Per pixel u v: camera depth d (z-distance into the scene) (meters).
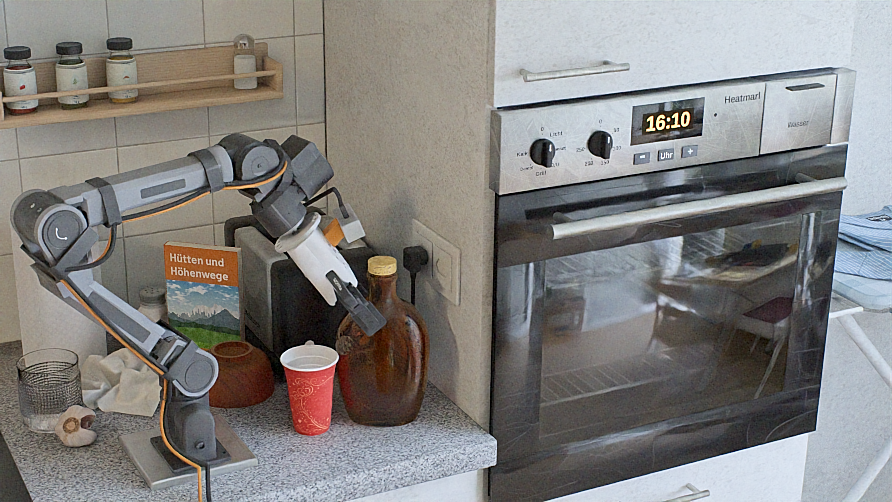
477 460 1.974
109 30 2.171
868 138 2.972
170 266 2.163
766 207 2.095
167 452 1.899
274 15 2.284
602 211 1.960
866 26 2.871
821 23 2.054
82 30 2.152
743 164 2.048
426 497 2.002
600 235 1.971
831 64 2.087
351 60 2.243
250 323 2.227
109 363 2.064
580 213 1.944
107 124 2.216
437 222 2.049
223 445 1.930
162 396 1.868
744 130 2.029
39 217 1.659
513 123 1.848
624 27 1.901
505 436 2.009
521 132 1.858
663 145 1.971
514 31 1.826
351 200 2.331
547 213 1.919
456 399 2.082
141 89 2.209
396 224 2.182
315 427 1.978
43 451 1.934
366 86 2.205
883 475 3.339
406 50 2.056
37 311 2.100
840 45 2.084
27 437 1.970
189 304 2.177
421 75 2.023
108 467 1.895
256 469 1.894
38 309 2.098
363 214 2.294
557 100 1.909
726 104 1.999
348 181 2.330
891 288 2.558
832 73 2.079
